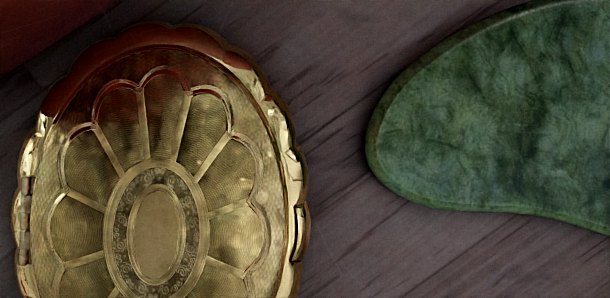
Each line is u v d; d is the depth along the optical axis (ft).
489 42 0.548
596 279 0.593
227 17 0.555
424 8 0.563
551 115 0.556
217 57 0.516
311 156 0.569
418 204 0.578
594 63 0.554
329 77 0.564
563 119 0.557
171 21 0.552
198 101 0.499
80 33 0.549
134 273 0.504
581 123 0.558
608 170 0.563
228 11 0.554
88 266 0.503
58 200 0.502
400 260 0.581
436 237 0.581
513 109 0.554
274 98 0.526
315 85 0.564
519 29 0.548
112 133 0.496
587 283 0.593
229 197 0.505
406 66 0.566
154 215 0.501
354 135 0.569
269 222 0.516
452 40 0.550
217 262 0.508
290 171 0.527
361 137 0.570
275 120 0.523
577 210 0.565
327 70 0.563
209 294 0.509
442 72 0.548
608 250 0.591
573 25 0.550
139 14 0.551
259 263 0.517
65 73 0.552
